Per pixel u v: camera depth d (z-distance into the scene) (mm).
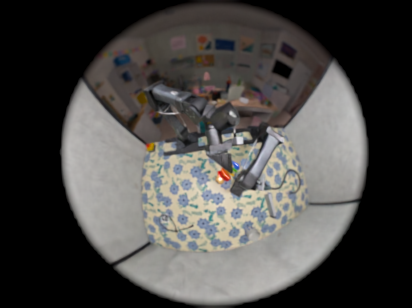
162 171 534
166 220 380
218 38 726
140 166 511
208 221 397
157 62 1042
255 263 121
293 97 1820
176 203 442
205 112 203
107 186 171
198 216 411
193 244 311
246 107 1114
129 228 190
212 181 510
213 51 1126
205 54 1197
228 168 262
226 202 451
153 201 432
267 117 1371
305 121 410
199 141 639
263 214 396
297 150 571
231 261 180
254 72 1672
